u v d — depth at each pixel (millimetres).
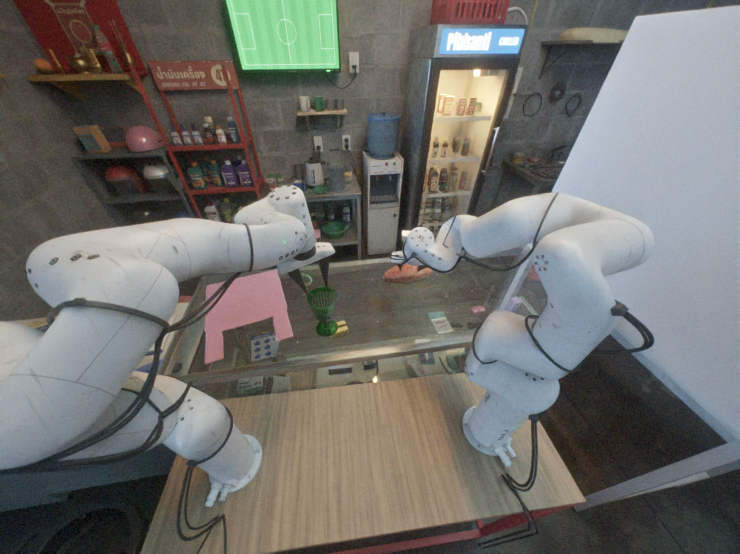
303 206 527
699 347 740
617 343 1975
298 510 601
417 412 763
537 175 2393
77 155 1921
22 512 1262
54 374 210
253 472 647
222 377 770
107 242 274
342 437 714
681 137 728
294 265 629
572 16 2075
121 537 1194
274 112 2185
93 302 220
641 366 1830
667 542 1175
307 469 660
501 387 529
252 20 1749
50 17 1669
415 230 712
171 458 1089
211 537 568
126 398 358
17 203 1552
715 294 698
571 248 344
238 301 993
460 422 741
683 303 764
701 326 731
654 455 1427
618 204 902
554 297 377
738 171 636
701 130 689
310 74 2060
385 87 2189
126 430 344
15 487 1041
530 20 2041
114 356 242
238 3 1690
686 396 793
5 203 1494
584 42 1951
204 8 1752
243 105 2097
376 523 583
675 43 719
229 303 986
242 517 592
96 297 224
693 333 750
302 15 1769
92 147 1928
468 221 598
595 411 1603
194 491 627
